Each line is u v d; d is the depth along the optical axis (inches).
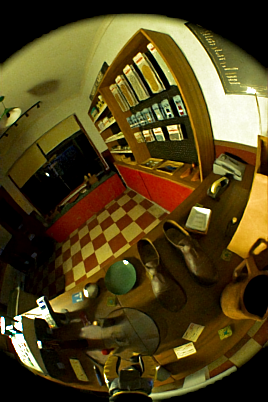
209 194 19.55
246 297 5.78
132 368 4.05
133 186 90.42
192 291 10.83
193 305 9.39
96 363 4.97
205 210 16.58
